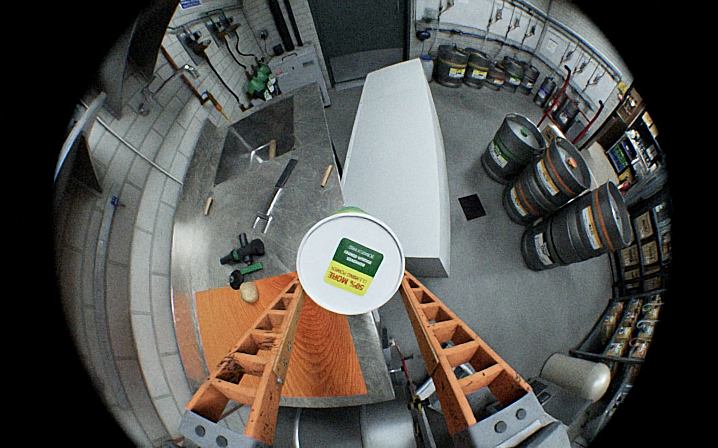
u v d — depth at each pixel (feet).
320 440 0.931
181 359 0.831
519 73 4.511
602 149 4.228
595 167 3.998
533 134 3.105
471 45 4.590
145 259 0.834
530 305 3.263
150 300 0.777
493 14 2.575
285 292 0.342
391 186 1.799
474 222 4.128
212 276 1.309
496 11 2.349
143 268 0.791
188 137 1.496
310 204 1.393
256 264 1.247
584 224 1.668
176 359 0.786
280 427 1.069
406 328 3.610
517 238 3.843
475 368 0.195
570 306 2.896
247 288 1.097
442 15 3.343
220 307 1.210
